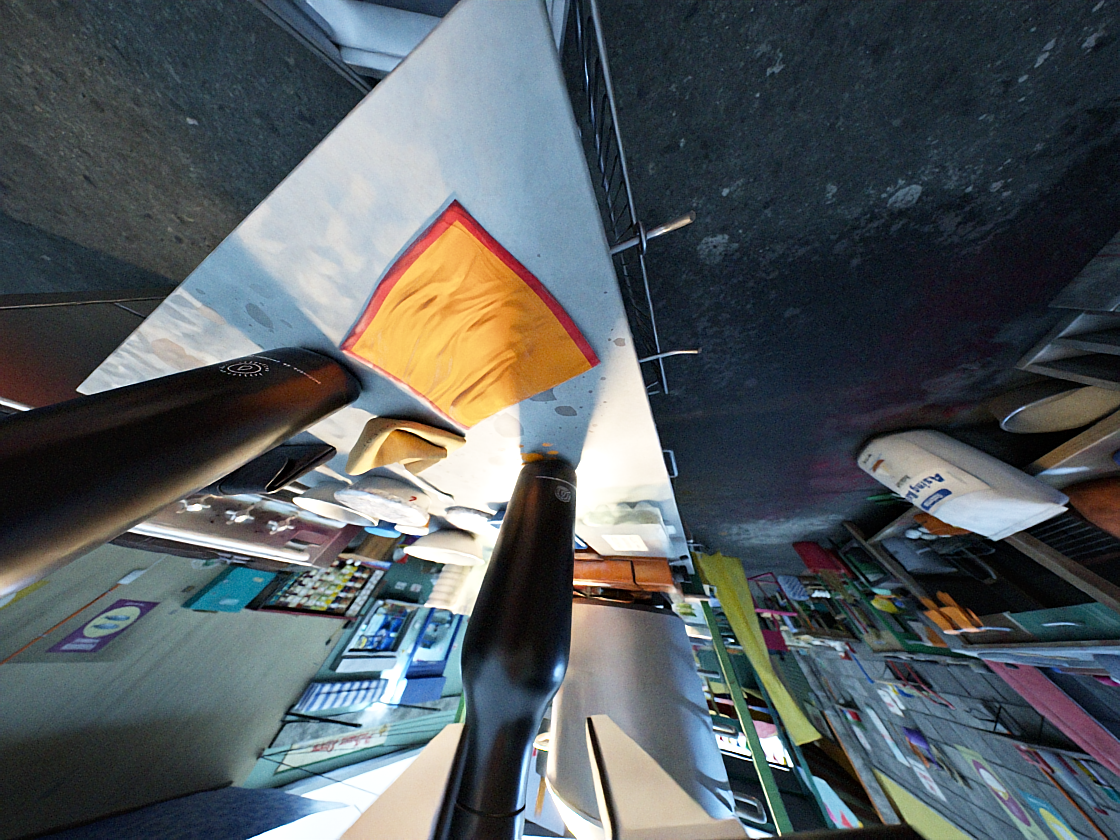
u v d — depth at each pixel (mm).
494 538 557
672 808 55
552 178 102
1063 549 1115
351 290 149
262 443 143
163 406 113
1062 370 717
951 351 790
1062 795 1427
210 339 192
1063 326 690
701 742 314
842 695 3779
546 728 635
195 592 2609
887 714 2817
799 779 1679
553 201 107
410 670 4137
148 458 104
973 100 450
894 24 406
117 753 2063
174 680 2369
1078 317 664
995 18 394
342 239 128
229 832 1628
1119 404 788
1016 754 1599
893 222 582
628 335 151
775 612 2665
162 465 107
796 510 1715
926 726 2288
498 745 111
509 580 159
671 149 535
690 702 342
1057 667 1044
